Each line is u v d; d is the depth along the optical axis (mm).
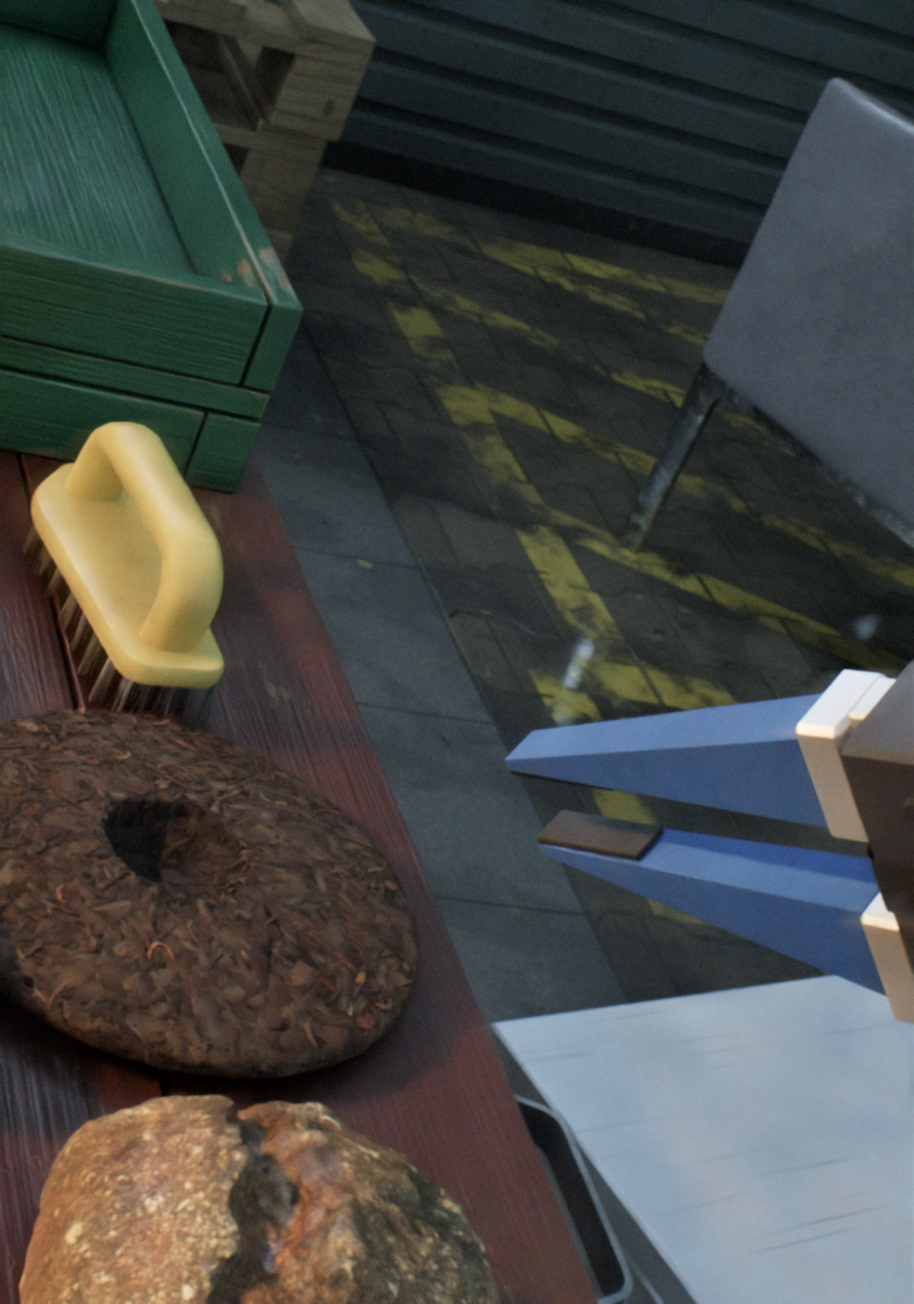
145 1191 645
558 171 4447
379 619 2841
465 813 2522
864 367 2942
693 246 4573
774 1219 928
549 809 2587
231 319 1154
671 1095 975
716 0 4359
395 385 3501
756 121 4500
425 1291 635
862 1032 1065
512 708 2757
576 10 4313
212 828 901
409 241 4098
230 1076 796
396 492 3172
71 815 870
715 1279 885
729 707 538
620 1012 1015
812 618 3279
